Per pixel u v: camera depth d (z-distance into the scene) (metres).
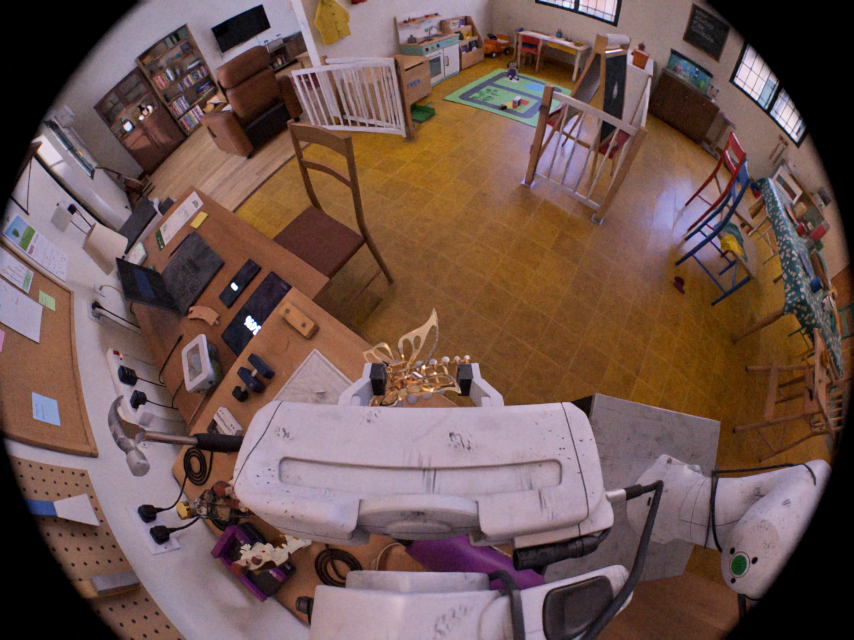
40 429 0.148
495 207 1.703
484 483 0.122
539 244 1.580
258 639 0.231
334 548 0.403
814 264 0.525
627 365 1.282
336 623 0.057
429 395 0.219
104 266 0.591
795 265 0.591
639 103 1.651
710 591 0.268
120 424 0.190
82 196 1.120
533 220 1.646
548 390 1.290
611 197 1.385
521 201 1.709
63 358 0.313
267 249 0.793
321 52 1.532
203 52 2.264
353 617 0.058
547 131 2.008
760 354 1.131
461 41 2.302
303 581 0.377
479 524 0.115
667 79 1.624
